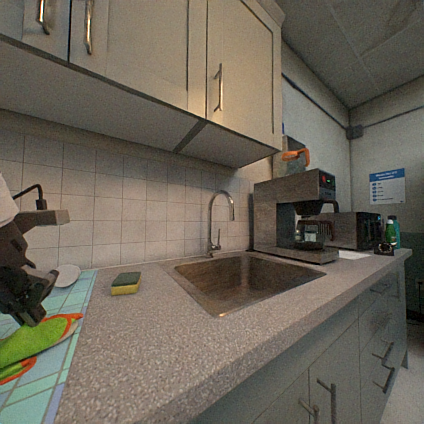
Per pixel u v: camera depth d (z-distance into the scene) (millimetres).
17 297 214
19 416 159
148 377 200
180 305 371
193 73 534
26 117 547
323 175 754
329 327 485
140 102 479
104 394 180
